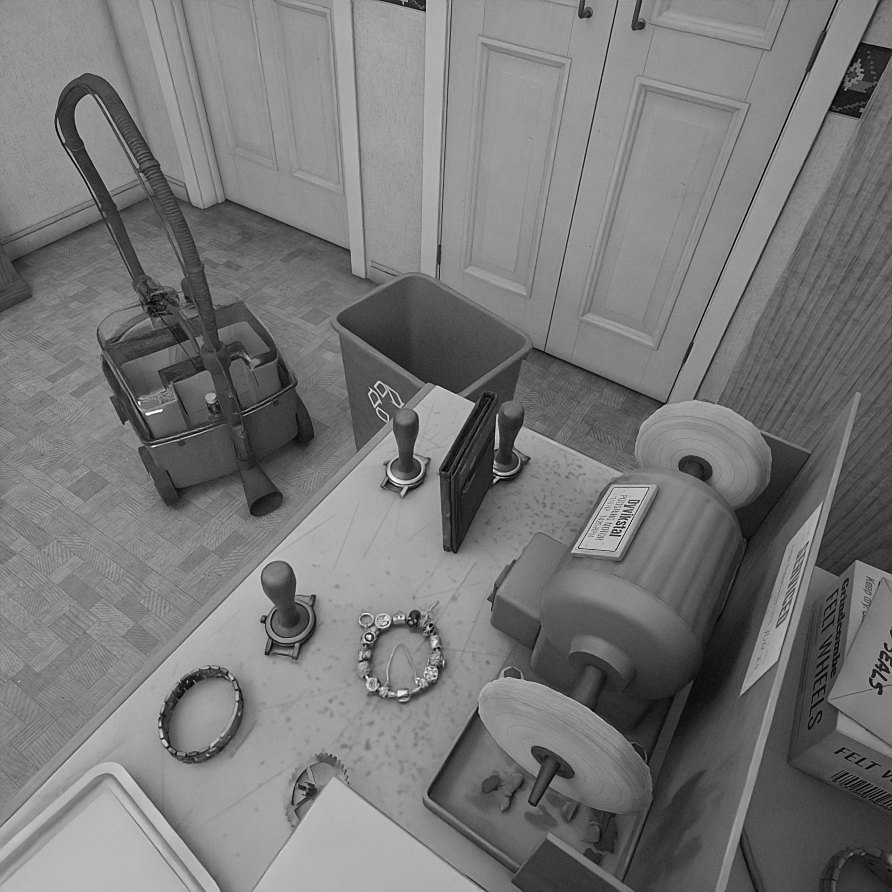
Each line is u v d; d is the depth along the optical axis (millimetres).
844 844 439
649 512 404
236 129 2453
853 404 440
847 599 491
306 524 594
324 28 1976
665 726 487
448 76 1732
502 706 341
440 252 2120
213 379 1382
